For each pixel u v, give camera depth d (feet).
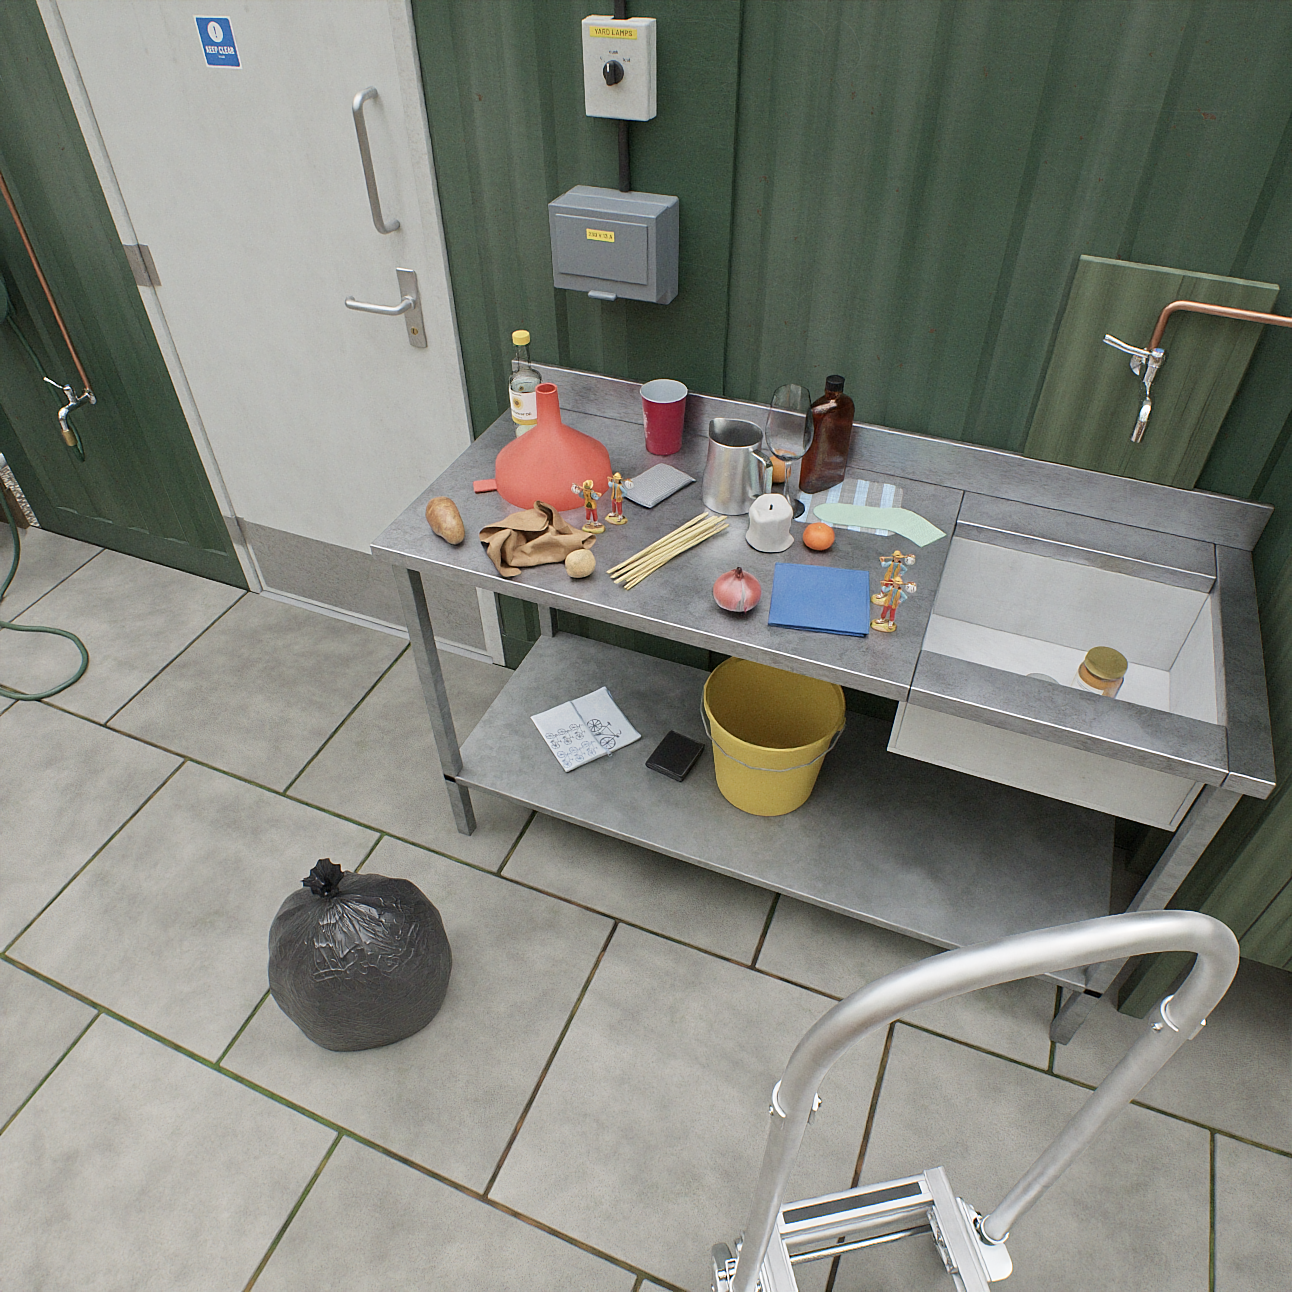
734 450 5.172
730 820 6.398
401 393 6.973
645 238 5.012
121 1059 5.948
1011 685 4.408
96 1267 5.068
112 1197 5.340
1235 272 4.372
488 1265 5.093
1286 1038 5.920
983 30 4.168
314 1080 5.854
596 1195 5.353
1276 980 6.216
